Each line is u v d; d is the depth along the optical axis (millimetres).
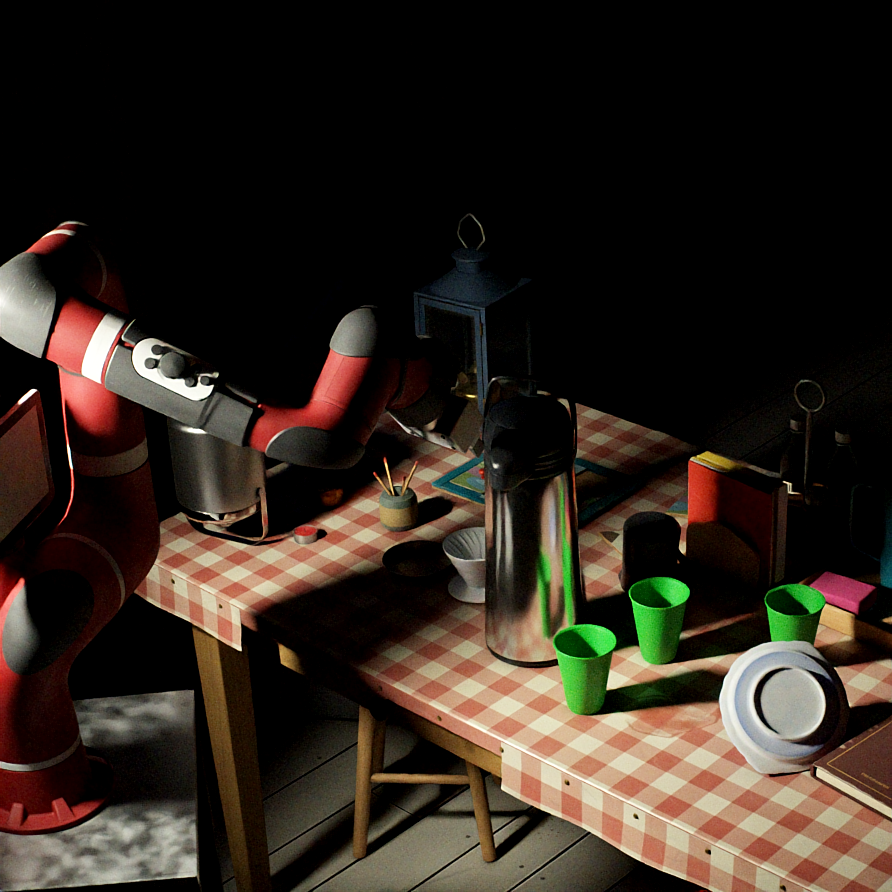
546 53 5840
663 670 2658
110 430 2474
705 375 5294
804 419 2982
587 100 6047
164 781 2606
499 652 2689
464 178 5729
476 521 3068
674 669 2658
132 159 7303
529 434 2525
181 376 2218
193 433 2898
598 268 6043
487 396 2595
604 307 5759
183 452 2924
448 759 3755
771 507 2754
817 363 5333
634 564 2807
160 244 6435
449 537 2863
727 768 2444
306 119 7646
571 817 2484
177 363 2214
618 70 6120
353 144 7313
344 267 6155
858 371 5274
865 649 2674
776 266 6000
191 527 3093
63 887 2403
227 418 2219
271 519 3105
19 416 2403
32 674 2404
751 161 5995
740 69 5890
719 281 5906
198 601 2941
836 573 2841
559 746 2509
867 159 5371
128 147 4757
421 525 3064
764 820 2340
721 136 6043
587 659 2506
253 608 2859
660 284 5903
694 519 2884
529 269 6061
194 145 7417
